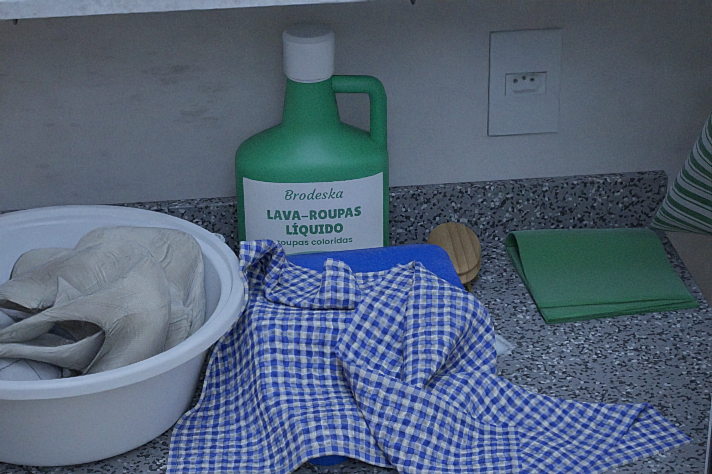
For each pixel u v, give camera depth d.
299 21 1.846
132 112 1.872
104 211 1.770
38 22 1.813
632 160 1.971
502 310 1.829
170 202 1.917
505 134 1.927
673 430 1.615
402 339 1.636
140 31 1.831
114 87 1.856
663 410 1.651
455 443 1.568
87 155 1.889
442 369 1.639
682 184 1.824
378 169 1.790
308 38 1.728
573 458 1.565
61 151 1.884
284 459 1.557
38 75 1.840
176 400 1.593
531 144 1.946
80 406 1.511
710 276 2.055
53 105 1.858
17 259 1.673
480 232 1.966
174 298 1.664
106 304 1.522
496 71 1.890
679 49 1.913
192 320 1.631
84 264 1.579
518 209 1.958
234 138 1.901
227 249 1.683
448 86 1.902
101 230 1.635
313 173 1.769
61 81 1.846
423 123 1.919
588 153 1.960
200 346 1.530
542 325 1.800
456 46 1.881
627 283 1.856
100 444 1.556
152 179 1.912
